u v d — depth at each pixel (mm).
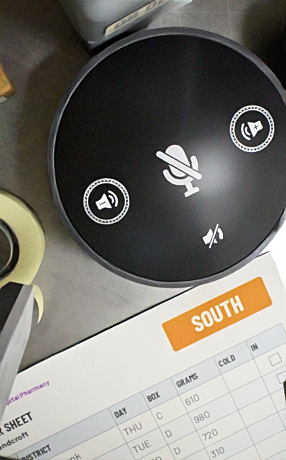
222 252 243
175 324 275
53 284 267
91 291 269
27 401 273
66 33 248
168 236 240
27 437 277
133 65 226
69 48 249
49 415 276
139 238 238
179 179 236
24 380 271
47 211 260
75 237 235
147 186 235
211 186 238
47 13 246
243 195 240
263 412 289
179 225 239
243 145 236
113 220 236
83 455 282
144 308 274
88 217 234
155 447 285
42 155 256
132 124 230
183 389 282
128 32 238
